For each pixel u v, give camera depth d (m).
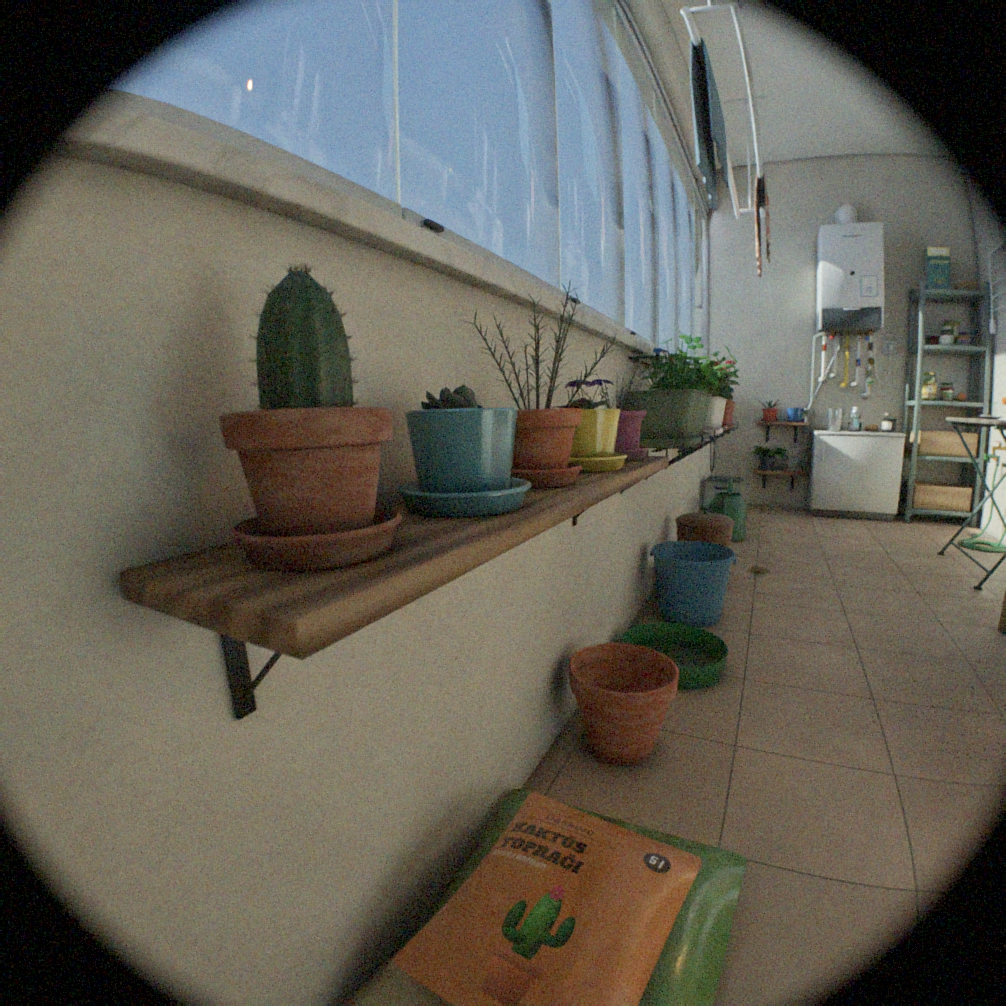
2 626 0.265
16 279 0.254
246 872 0.430
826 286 3.140
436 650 0.691
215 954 0.395
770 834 0.831
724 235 3.620
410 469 0.612
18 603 0.274
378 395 0.553
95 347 0.304
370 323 0.533
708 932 0.582
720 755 1.061
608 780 1.006
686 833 0.853
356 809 0.564
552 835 0.637
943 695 1.193
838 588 2.033
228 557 0.360
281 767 0.466
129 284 0.318
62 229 0.272
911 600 1.851
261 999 0.436
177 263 0.346
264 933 0.446
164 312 0.343
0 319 0.250
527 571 0.942
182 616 0.294
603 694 0.982
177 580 0.307
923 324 2.888
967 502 2.968
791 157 3.261
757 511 3.688
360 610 0.279
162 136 0.293
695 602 1.693
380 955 0.614
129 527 0.335
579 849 0.608
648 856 0.603
